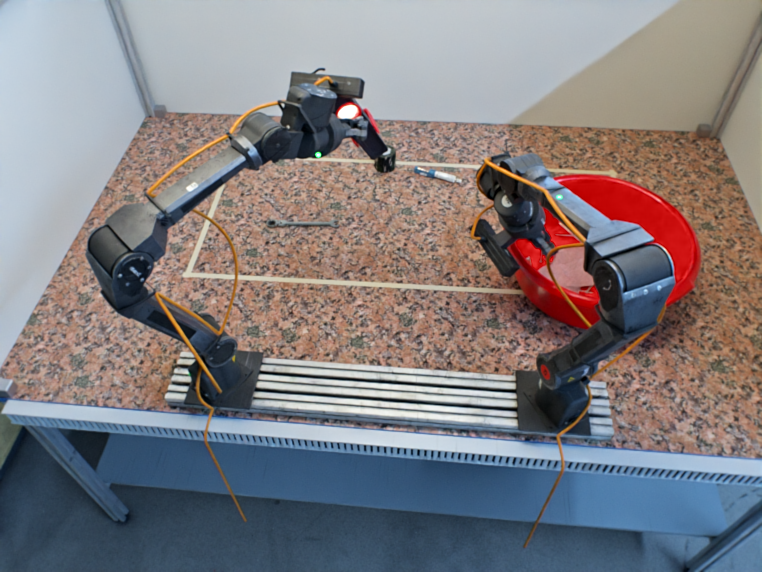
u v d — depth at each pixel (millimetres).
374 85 1710
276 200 1575
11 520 1793
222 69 1721
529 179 945
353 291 1370
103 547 1736
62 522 1786
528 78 1646
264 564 1695
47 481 1869
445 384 1175
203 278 1408
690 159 1635
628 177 1595
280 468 1635
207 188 872
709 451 1101
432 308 1332
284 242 1476
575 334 1277
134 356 1273
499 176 1008
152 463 1655
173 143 1747
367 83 1708
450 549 1707
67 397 1213
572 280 1353
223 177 881
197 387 1089
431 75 1669
